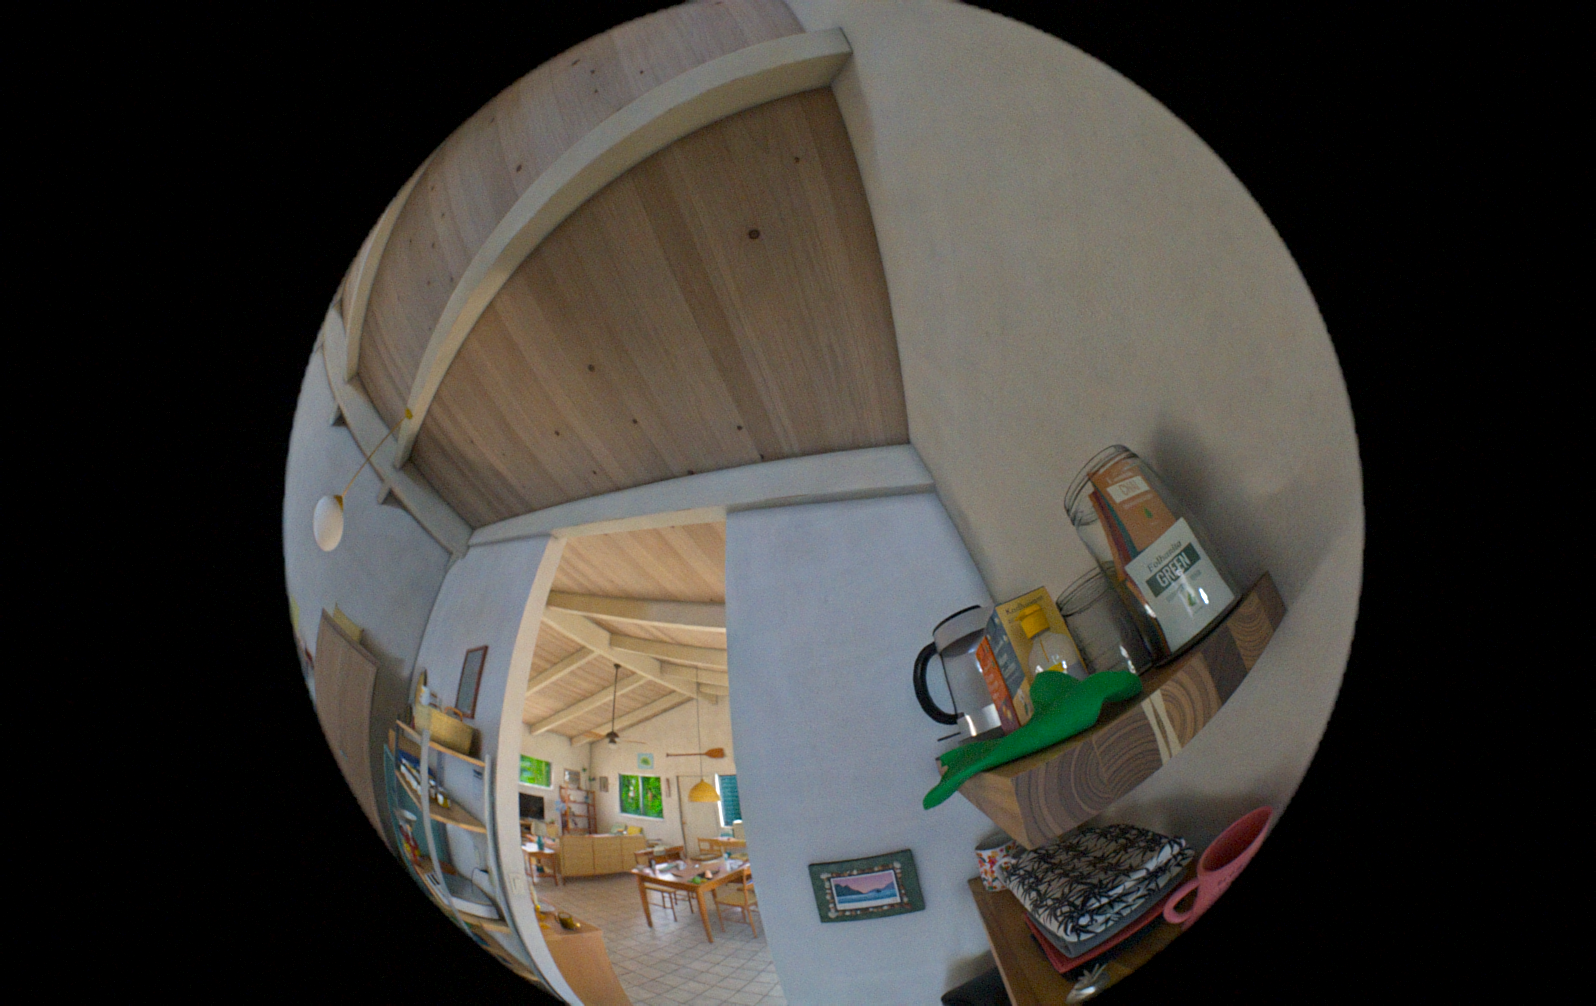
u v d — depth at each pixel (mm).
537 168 291
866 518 1010
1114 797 72
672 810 4672
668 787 5021
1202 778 105
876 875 406
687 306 778
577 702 4670
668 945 1018
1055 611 275
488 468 1416
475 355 798
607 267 648
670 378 977
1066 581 403
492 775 635
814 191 517
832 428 1098
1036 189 162
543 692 4087
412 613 1422
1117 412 226
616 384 993
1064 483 356
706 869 2184
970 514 751
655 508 1271
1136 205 82
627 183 447
